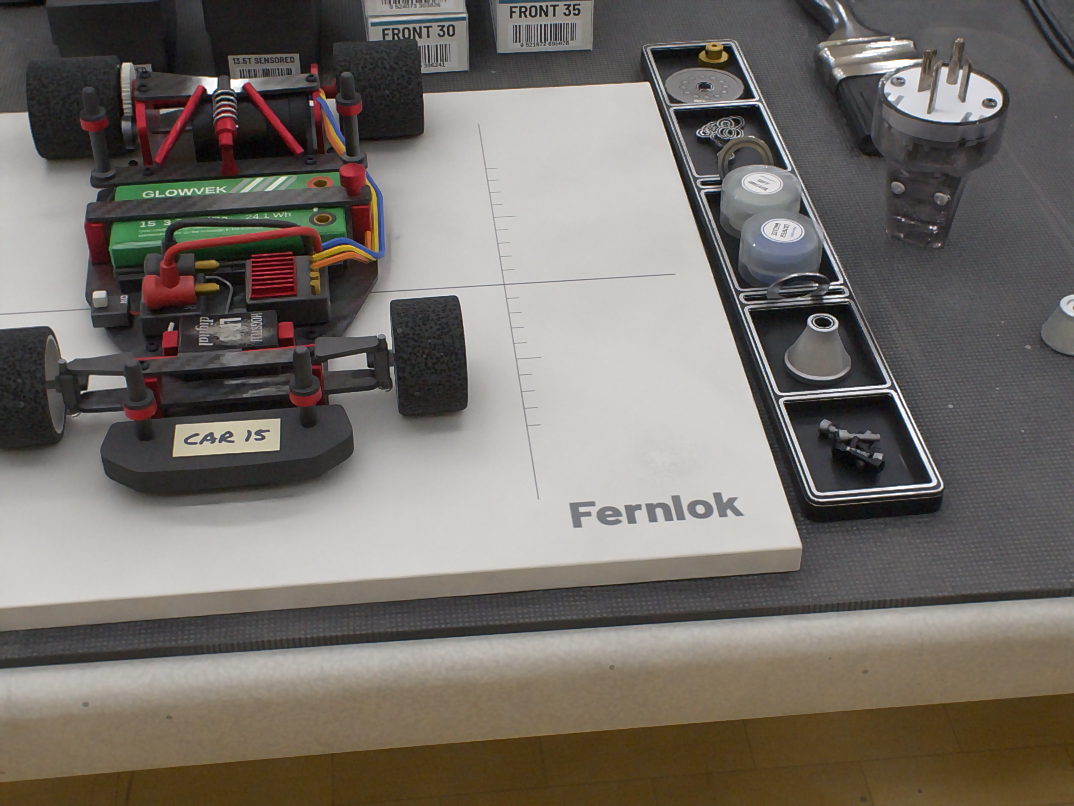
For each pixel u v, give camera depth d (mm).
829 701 575
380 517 572
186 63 850
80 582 548
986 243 724
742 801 1407
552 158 756
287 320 645
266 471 571
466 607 556
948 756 1445
